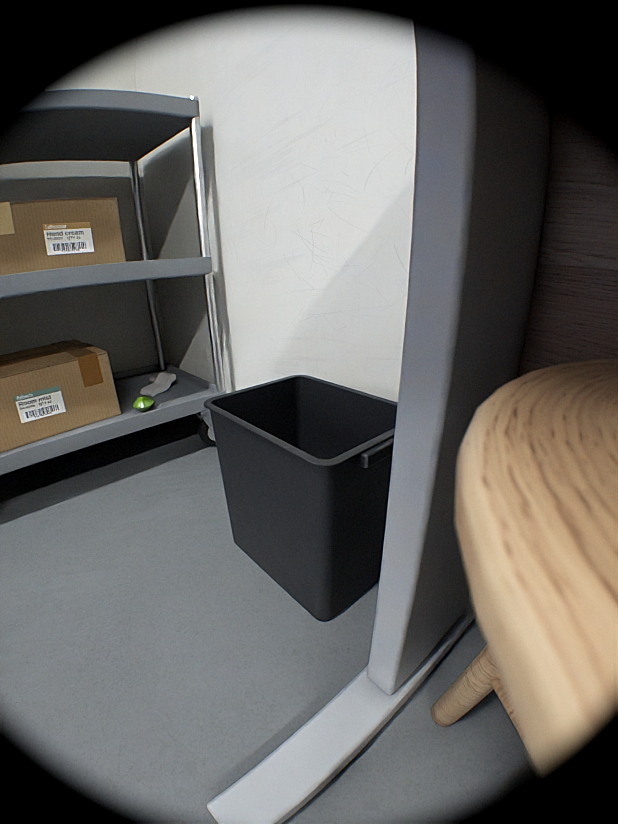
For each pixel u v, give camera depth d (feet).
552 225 0.901
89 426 2.924
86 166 3.318
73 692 1.481
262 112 2.198
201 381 3.752
